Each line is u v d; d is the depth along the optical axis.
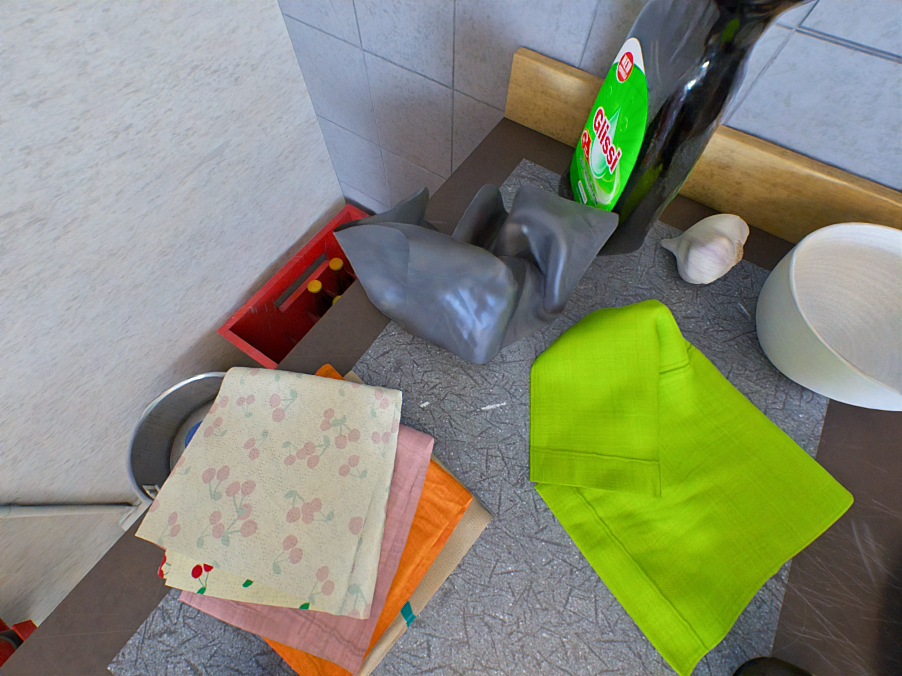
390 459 0.260
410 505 0.259
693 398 0.294
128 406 0.666
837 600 0.252
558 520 0.267
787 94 0.307
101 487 0.709
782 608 0.249
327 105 0.645
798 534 0.253
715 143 0.345
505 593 0.248
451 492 0.257
